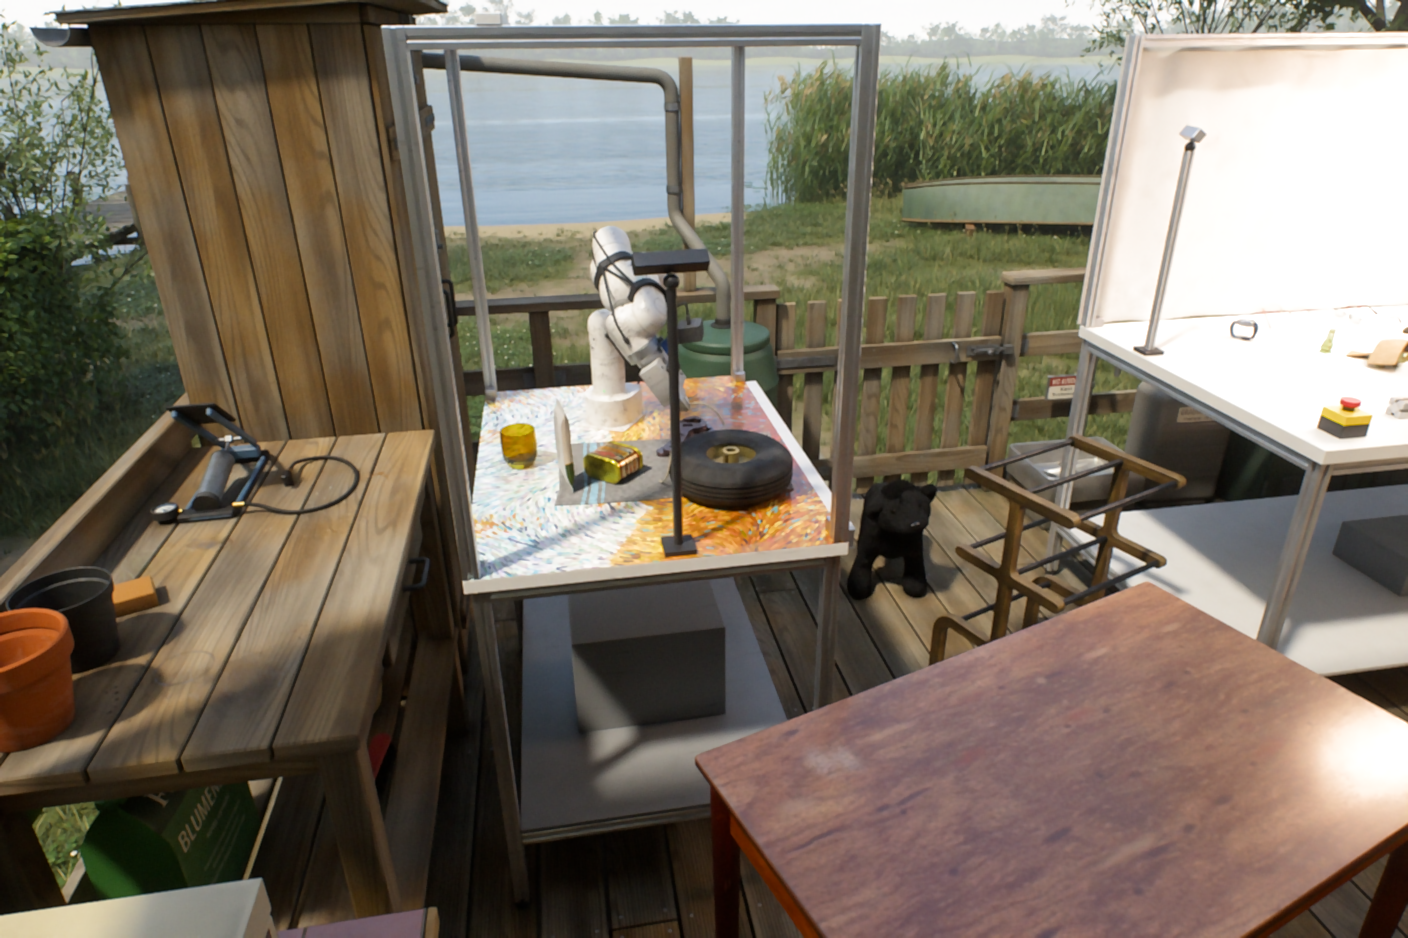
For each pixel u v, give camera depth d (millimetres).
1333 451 1938
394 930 1099
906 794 1261
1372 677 2630
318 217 1999
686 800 1926
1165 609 1666
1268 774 1290
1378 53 2623
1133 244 2747
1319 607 2555
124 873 1438
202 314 2040
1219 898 1104
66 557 1522
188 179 1923
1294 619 2503
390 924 1107
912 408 5952
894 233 11751
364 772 1297
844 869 1148
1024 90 13974
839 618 2923
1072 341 3545
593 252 1908
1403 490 3212
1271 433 2079
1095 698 1442
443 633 2296
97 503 1637
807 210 13622
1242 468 3542
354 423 2207
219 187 1940
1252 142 2663
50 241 5428
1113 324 2809
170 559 1622
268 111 1897
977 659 1536
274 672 1325
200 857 1504
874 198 14393
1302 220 2804
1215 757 1321
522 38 1253
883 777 1291
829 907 1097
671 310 1478
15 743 1170
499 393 2437
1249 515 3053
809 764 1316
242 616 1457
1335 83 2633
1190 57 2526
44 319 5319
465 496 1515
